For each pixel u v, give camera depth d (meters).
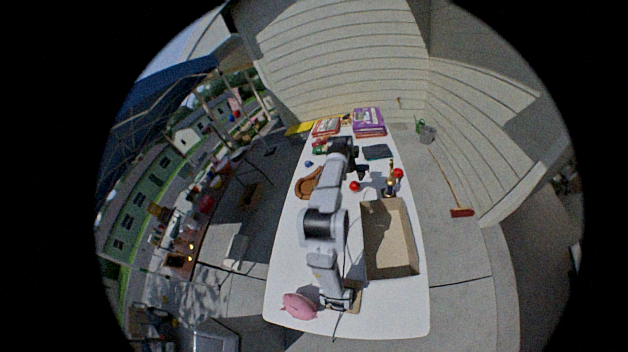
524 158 0.473
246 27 0.696
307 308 0.435
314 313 0.438
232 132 5.468
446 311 0.867
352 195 0.759
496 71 0.364
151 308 0.976
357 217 0.688
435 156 1.738
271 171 2.349
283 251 0.680
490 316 0.682
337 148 0.321
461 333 0.718
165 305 1.386
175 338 1.008
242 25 0.642
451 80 0.972
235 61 1.747
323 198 0.258
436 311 0.896
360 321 0.458
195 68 0.669
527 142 0.403
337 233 0.239
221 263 1.604
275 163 2.458
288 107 2.197
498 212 0.833
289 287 0.582
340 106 2.207
